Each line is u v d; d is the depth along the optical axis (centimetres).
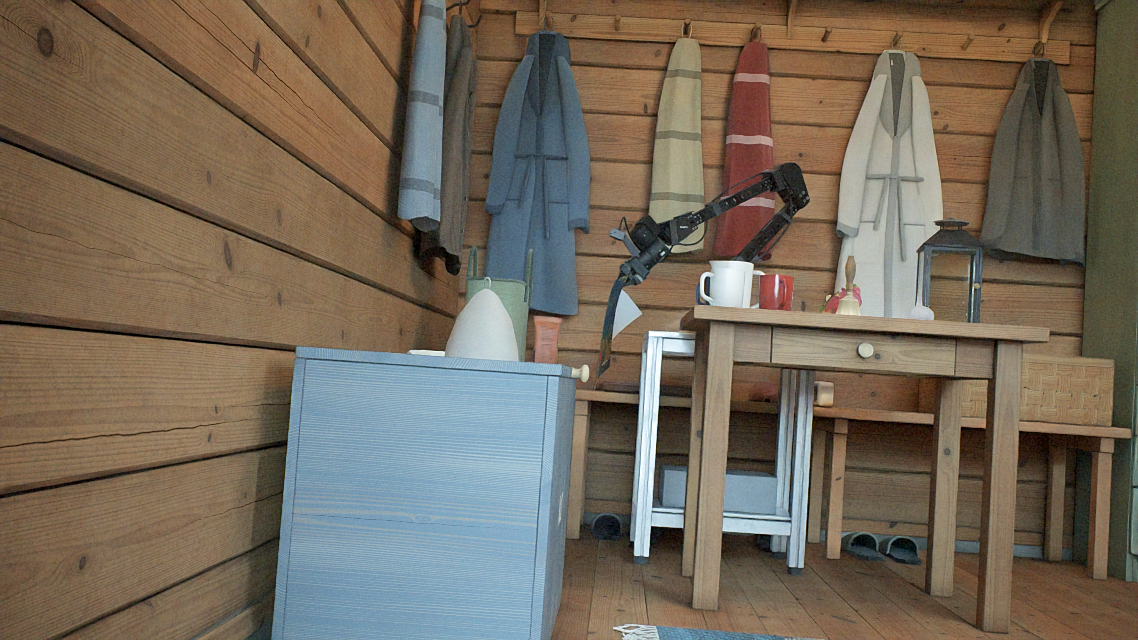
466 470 171.5
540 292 365.3
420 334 311.5
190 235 143.2
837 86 376.0
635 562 296.0
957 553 361.1
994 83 373.7
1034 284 372.4
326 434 172.8
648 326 374.3
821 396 331.5
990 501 238.2
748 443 370.7
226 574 165.4
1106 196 355.1
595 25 379.0
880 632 229.1
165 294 136.6
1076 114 371.9
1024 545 364.9
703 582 239.9
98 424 121.2
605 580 267.0
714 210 311.1
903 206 363.5
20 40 100.9
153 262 132.5
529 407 171.6
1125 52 348.3
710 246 374.9
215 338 155.5
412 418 172.3
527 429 171.4
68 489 116.6
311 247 198.3
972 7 375.4
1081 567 348.4
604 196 377.4
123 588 130.3
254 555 178.9
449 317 366.2
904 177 363.5
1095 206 363.0
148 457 134.8
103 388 121.8
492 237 369.1
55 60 107.2
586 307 375.6
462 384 172.3
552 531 182.1
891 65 366.7
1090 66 372.6
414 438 172.1
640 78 379.1
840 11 377.4
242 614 170.4
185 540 148.4
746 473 310.3
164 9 130.8
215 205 151.1
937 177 362.7
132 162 125.2
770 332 243.9
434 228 270.2
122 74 121.3
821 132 375.4
